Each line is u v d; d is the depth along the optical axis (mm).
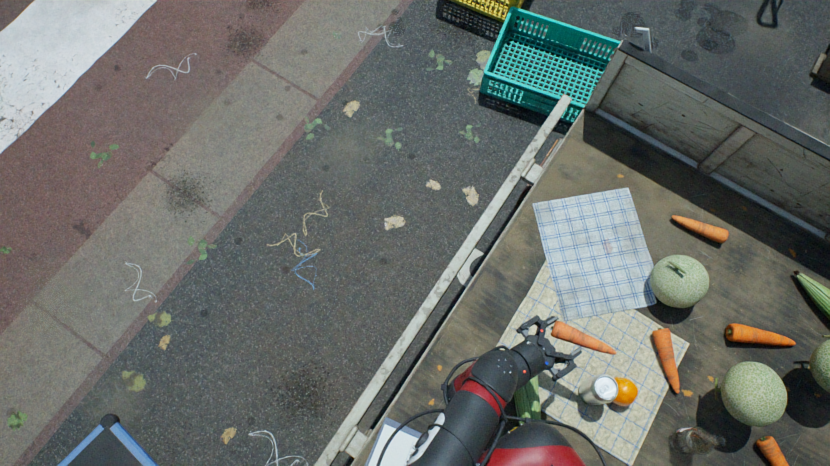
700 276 1496
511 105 2567
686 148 1711
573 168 1736
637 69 1574
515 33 2679
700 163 1721
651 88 1600
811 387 1532
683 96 1557
